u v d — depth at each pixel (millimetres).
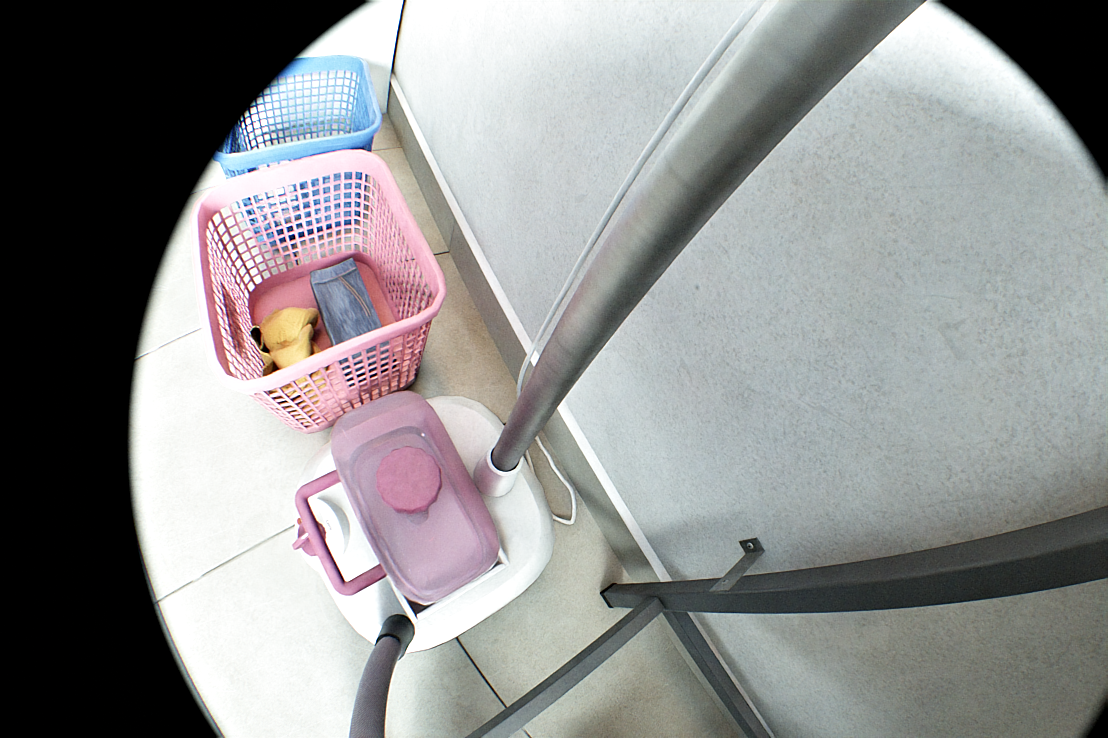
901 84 155
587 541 658
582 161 365
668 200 118
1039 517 198
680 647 658
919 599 219
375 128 435
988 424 209
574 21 277
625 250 141
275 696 329
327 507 333
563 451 652
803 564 383
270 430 436
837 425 297
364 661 417
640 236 134
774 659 487
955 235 180
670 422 443
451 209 615
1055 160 117
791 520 372
